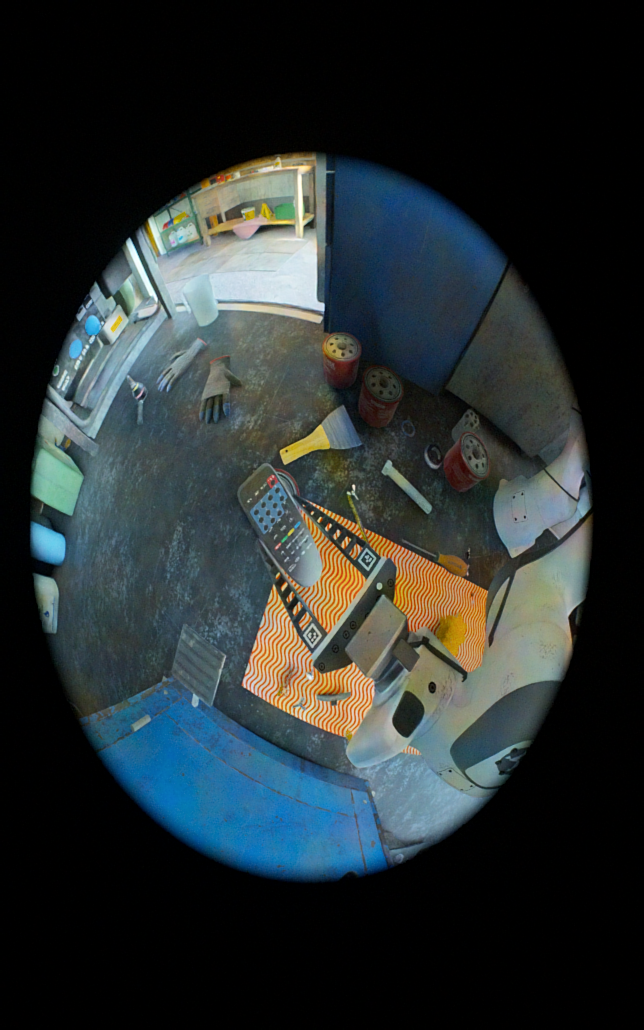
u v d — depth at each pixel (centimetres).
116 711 16.5
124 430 51.9
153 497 45.9
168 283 178.6
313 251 168.0
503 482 43.2
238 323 59.2
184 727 24.0
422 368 45.9
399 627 11.5
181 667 28.4
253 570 41.6
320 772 28.5
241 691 36.2
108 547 43.3
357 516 42.3
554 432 29.6
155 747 16.6
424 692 12.6
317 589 40.3
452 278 24.4
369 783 27.9
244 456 47.2
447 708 11.9
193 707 29.5
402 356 46.2
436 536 41.9
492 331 27.0
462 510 43.0
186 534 43.5
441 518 42.7
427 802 27.2
